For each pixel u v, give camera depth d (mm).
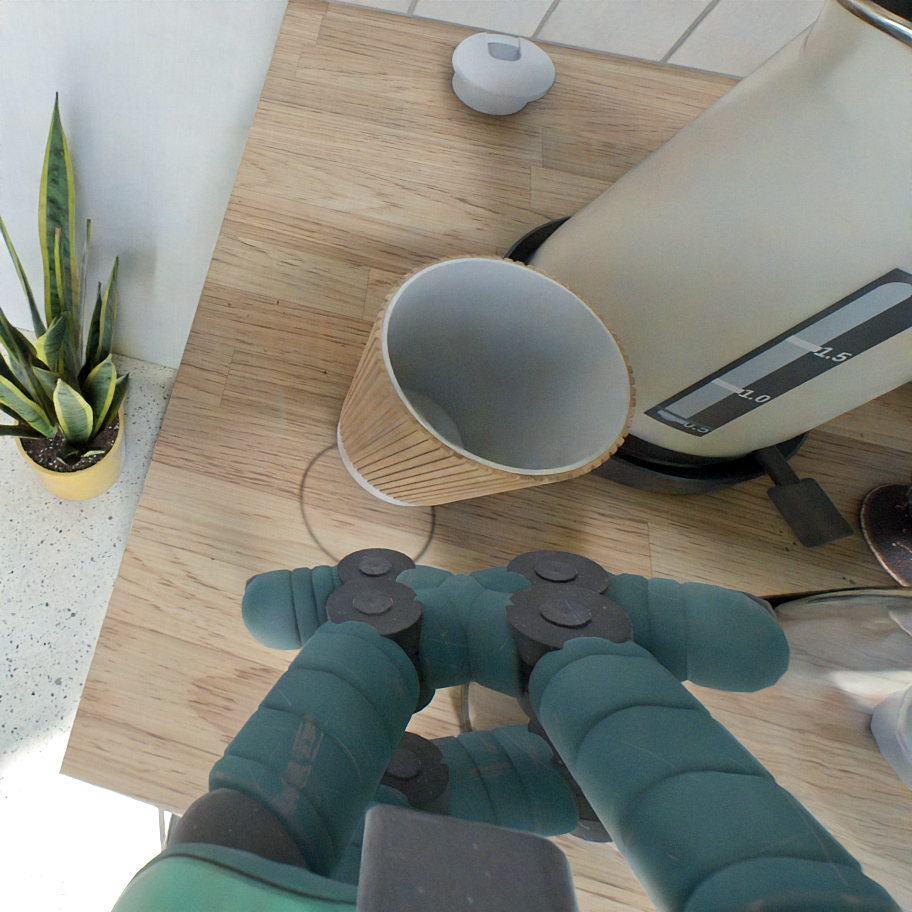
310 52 492
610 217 292
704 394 274
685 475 316
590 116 465
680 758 72
